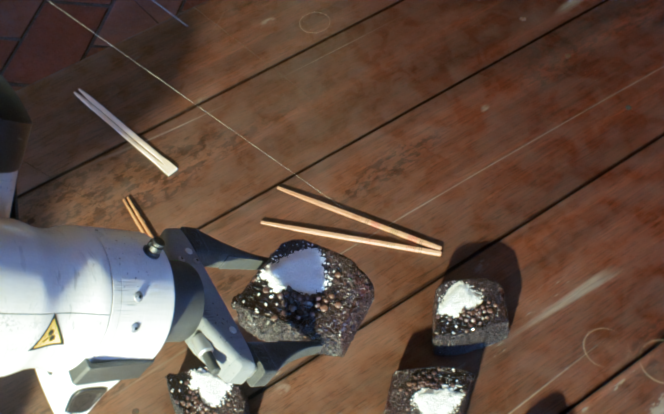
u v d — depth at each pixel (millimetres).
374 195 1126
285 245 659
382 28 1323
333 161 1167
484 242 1068
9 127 499
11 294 426
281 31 1337
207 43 1333
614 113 1180
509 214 1091
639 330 979
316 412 950
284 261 649
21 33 2601
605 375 949
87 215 1144
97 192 1167
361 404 951
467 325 953
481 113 1199
